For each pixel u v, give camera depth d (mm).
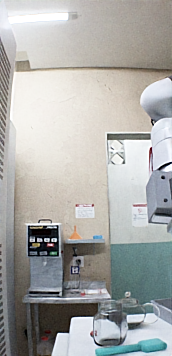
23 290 2332
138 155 3910
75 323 1028
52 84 2712
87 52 2520
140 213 3751
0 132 965
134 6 1910
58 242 2037
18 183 2518
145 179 3844
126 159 3897
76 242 2275
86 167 2552
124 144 3963
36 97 2683
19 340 2238
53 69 2747
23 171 2538
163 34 2228
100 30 2212
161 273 3596
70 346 770
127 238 3687
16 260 2383
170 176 446
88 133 2615
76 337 855
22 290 2332
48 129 2618
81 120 2640
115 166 3876
